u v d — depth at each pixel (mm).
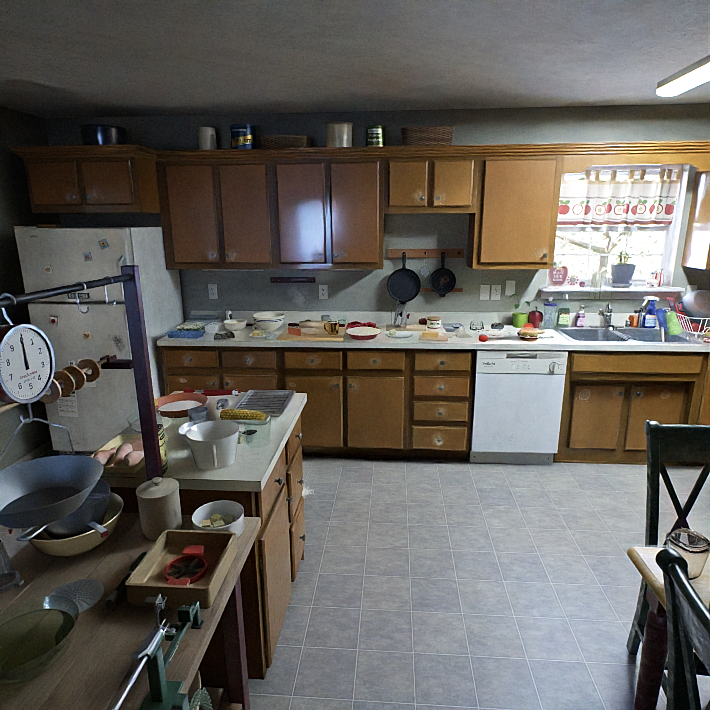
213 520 1546
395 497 3230
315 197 3522
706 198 3467
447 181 3432
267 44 2276
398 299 3921
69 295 3324
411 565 2589
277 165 3486
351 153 3421
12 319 3533
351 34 2162
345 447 3680
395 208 3521
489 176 3404
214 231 3634
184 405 2216
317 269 3859
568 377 3425
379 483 3404
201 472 1654
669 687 1173
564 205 3741
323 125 3700
